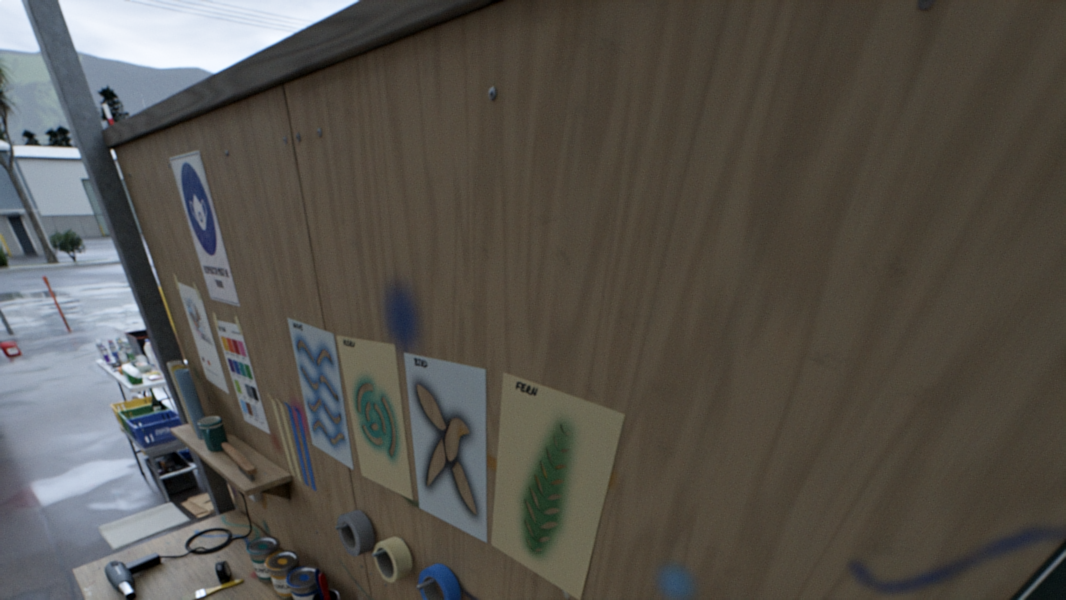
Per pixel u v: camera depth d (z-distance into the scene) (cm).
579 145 48.9
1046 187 30.0
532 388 66.2
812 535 48.1
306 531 163.8
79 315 1233.2
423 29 56.2
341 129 72.5
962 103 30.9
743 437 49.0
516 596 89.8
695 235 44.7
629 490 61.8
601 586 72.6
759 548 52.6
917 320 36.5
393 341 84.8
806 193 38.1
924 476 40.0
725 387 48.3
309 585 151.1
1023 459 35.5
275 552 169.5
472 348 71.5
